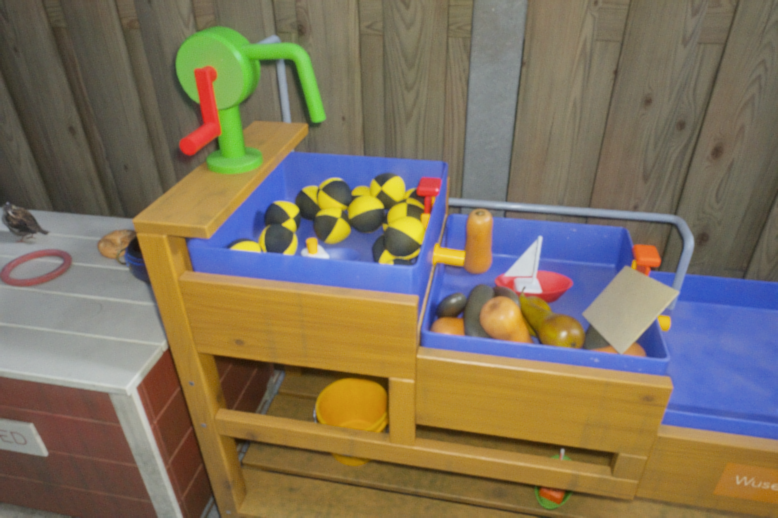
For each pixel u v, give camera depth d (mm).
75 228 1347
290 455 1191
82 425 1027
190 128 1317
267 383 1537
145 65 1288
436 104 1173
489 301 790
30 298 1104
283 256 759
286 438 930
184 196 804
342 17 1116
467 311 837
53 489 1178
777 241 1187
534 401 777
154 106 1340
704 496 812
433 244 899
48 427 1053
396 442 881
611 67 1098
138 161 1395
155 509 1115
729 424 764
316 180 1102
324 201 984
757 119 1068
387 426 1256
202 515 1266
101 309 1068
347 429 912
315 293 752
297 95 1255
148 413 985
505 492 1110
